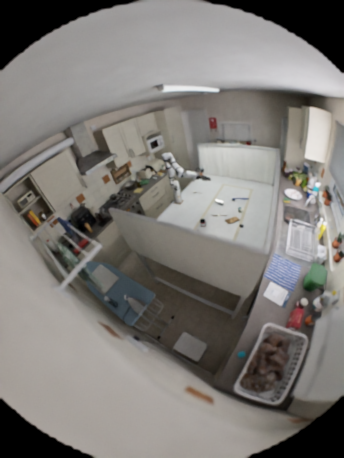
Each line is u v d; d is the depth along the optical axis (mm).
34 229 1621
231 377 718
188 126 3796
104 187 2638
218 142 3625
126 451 53
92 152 1996
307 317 797
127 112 2412
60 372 168
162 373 567
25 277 411
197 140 3995
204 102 3162
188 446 99
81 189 1995
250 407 445
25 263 523
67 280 690
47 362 166
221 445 102
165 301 2149
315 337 427
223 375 743
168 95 2019
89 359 299
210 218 1835
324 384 172
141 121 2424
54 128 1093
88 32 91
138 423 143
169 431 145
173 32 179
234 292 1146
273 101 2245
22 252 596
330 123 934
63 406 93
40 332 235
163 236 1122
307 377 296
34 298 352
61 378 154
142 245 1494
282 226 1486
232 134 3514
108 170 2588
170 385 451
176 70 601
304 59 175
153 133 2920
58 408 82
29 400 56
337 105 625
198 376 900
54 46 82
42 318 298
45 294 465
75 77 304
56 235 2113
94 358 325
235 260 860
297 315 779
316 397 153
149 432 125
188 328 1806
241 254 796
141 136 2553
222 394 603
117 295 1403
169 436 127
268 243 748
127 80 596
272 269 1196
